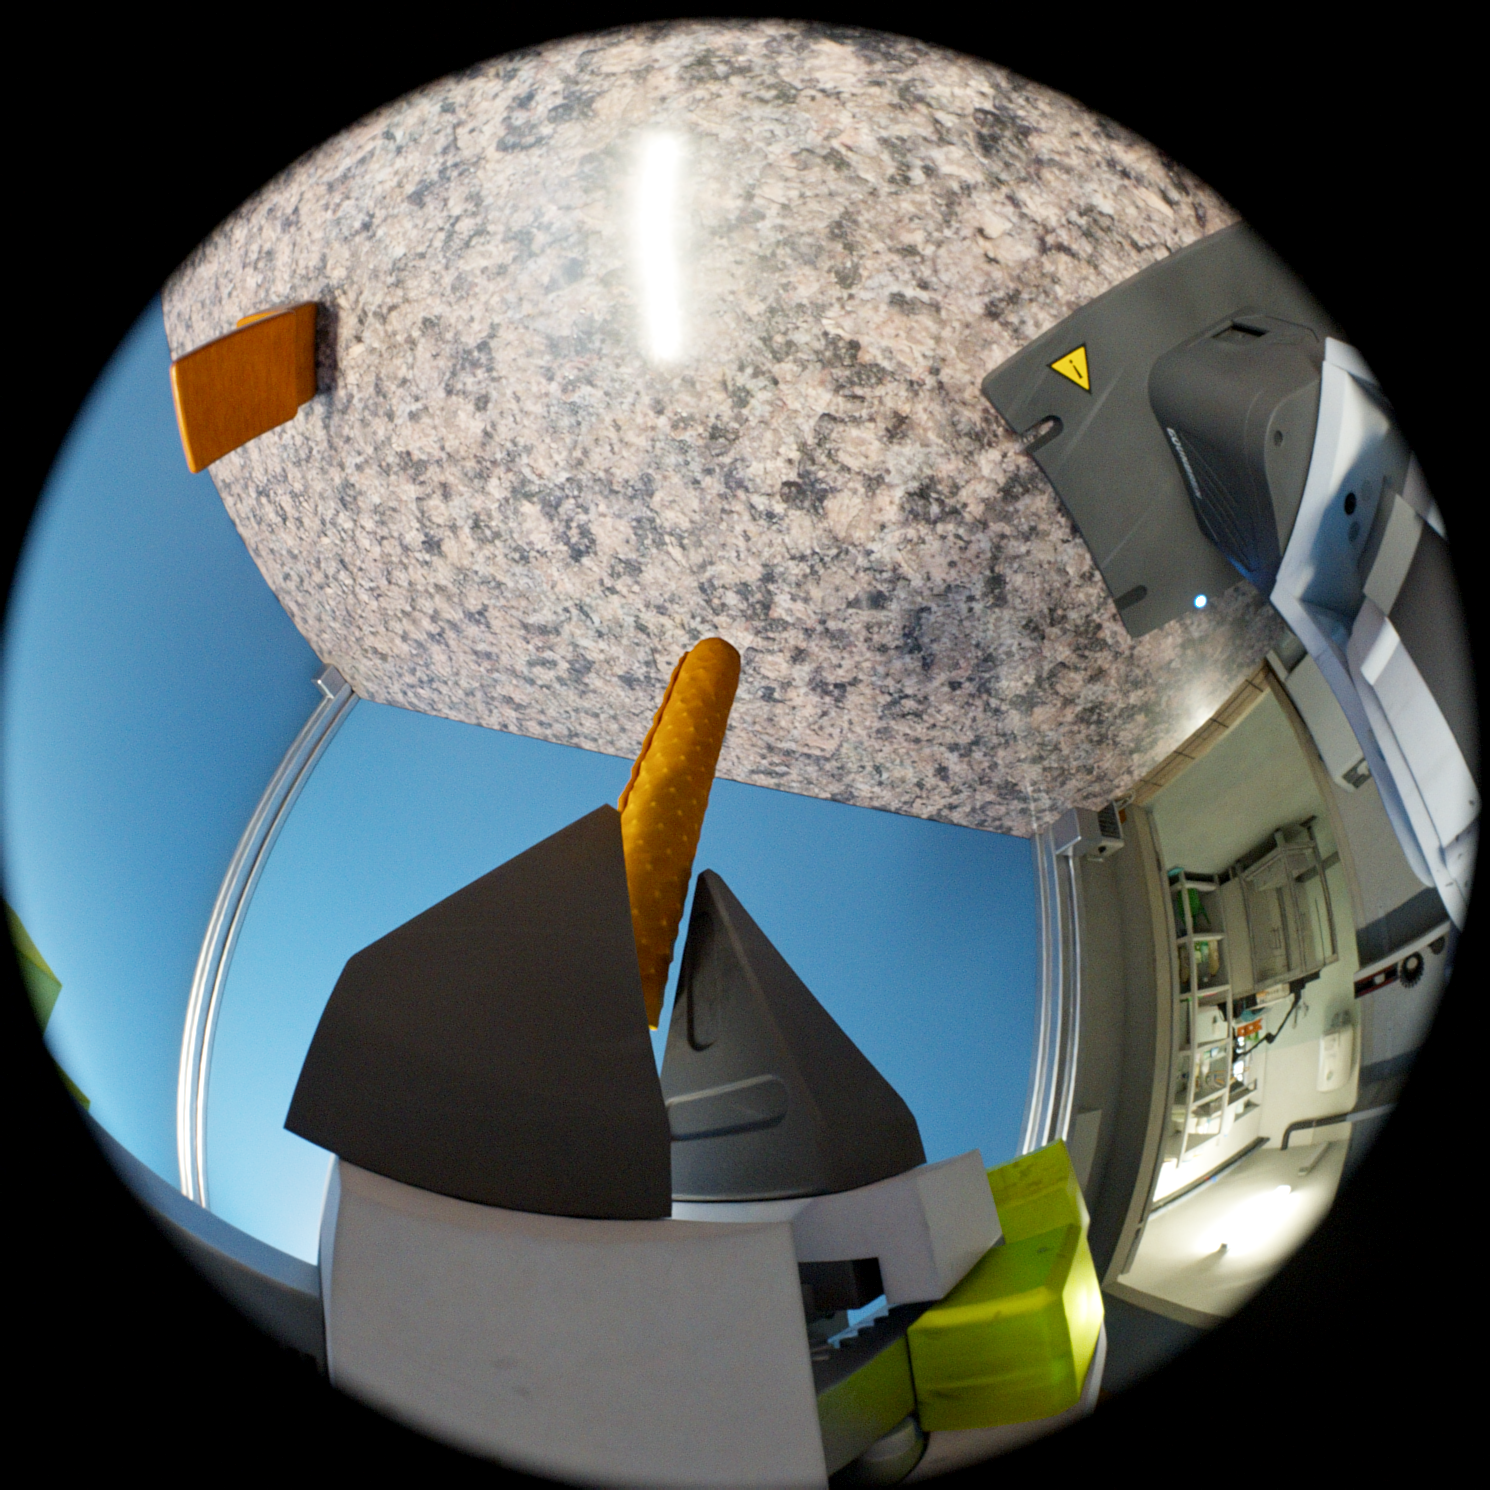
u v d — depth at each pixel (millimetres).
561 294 73
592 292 74
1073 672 160
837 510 136
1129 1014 928
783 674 215
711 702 101
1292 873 822
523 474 140
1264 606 78
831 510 136
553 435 124
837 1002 231
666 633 208
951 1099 190
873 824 300
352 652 284
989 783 248
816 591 169
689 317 83
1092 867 1308
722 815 301
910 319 70
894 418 101
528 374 101
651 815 78
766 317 80
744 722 256
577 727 304
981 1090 190
